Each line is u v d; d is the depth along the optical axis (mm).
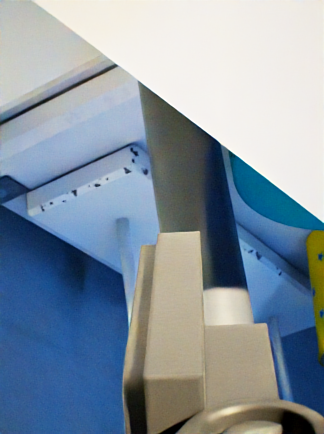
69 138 547
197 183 277
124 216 594
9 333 602
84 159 567
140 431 85
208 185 278
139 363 87
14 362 595
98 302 711
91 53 362
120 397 687
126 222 594
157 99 295
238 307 260
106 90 525
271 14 161
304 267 729
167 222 276
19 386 590
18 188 582
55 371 630
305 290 727
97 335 692
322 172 208
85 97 532
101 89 527
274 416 81
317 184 212
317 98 184
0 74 366
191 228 271
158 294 98
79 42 356
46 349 630
